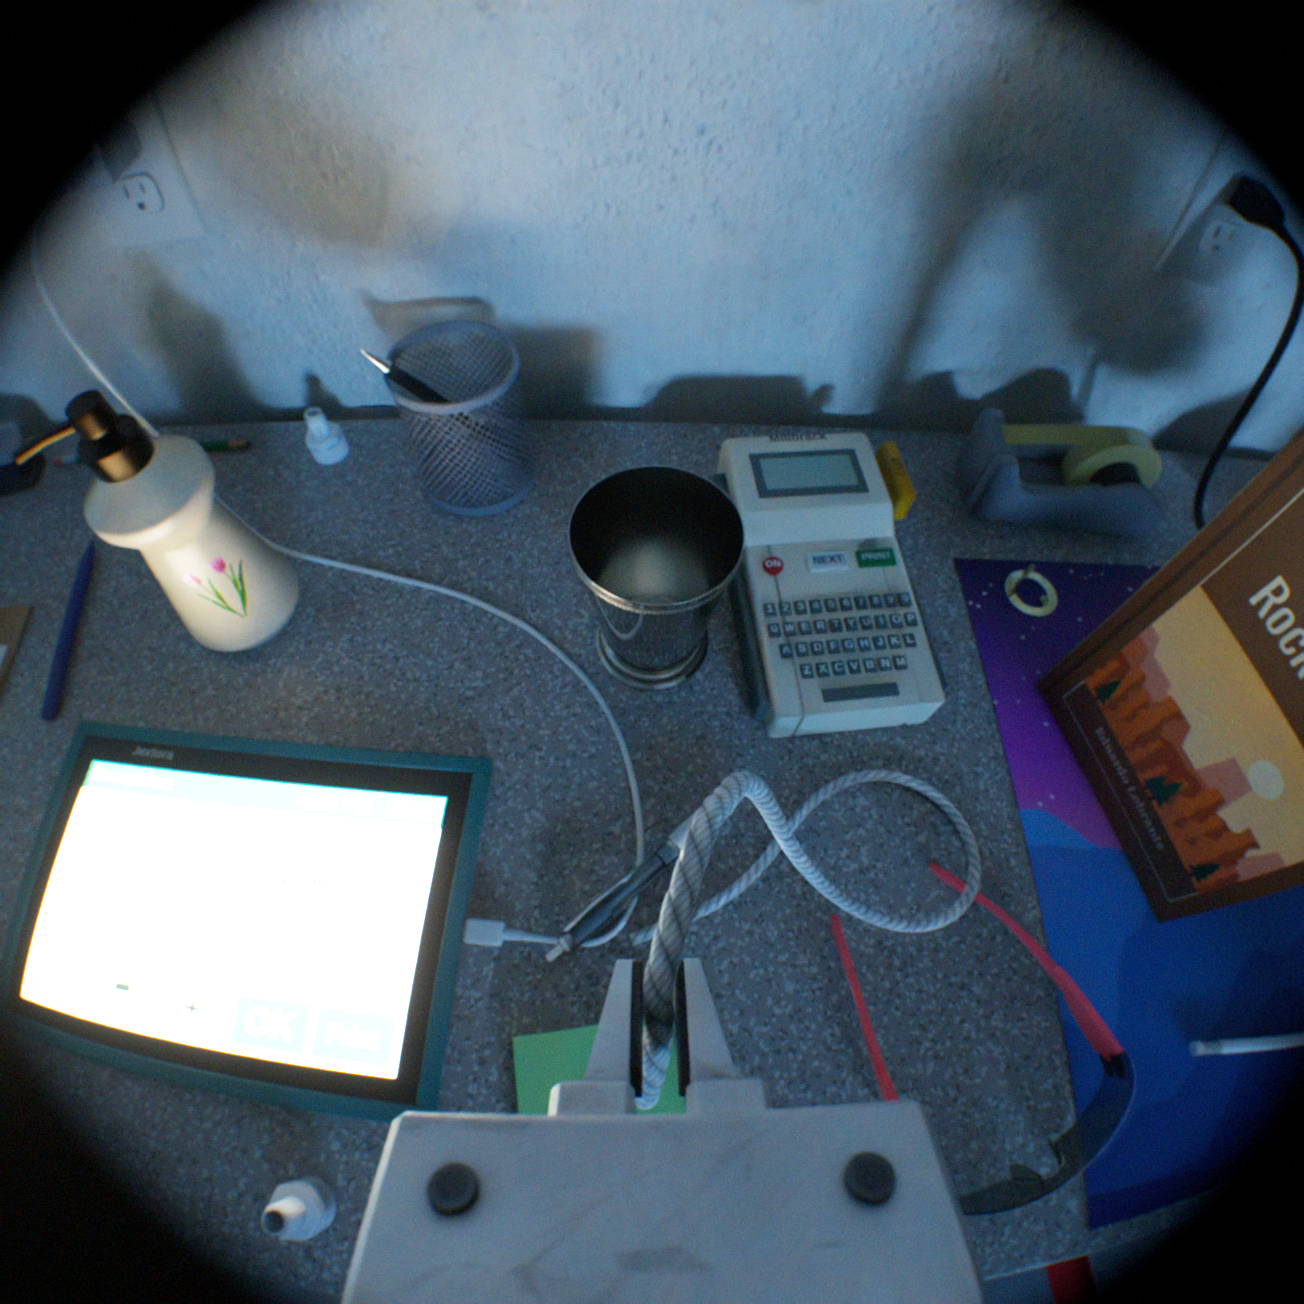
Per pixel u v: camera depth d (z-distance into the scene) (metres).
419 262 0.415
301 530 0.448
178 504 0.302
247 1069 0.287
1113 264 0.413
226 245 0.392
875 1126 0.081
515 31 0.302
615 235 0.405
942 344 0.477
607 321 0.460
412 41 0.301
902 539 0.468
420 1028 0.302
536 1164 0.077
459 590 0.430
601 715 0.393
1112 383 0.502
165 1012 0.294
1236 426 0.386
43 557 0.430
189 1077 0.281
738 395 0.520
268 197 0.368
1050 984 0.331
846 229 0.402
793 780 0.380
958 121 0.341
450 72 0.317
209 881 0.327
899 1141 0.079
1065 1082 0.308
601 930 0.337
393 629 0.414
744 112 0.342
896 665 0.377
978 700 0.410
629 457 0.493
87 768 0.351
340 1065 0.291
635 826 0.363
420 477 0.475
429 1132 0.080
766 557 0.406
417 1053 0.297
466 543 0.449
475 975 0.323
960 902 0.328
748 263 0.423
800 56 0.315
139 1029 0.289
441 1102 0.295
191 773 0.353
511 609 0.425
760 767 0.382
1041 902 0.350
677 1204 0.073
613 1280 0.065
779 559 0.402
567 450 0.494
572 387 0.510
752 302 0.449
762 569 0.402
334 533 0.448
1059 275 0.423
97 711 0.377
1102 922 0.346
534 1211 0.072
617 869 0.352
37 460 0.464
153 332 0.442
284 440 0.489
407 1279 0.063
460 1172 0.074
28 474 0.457
